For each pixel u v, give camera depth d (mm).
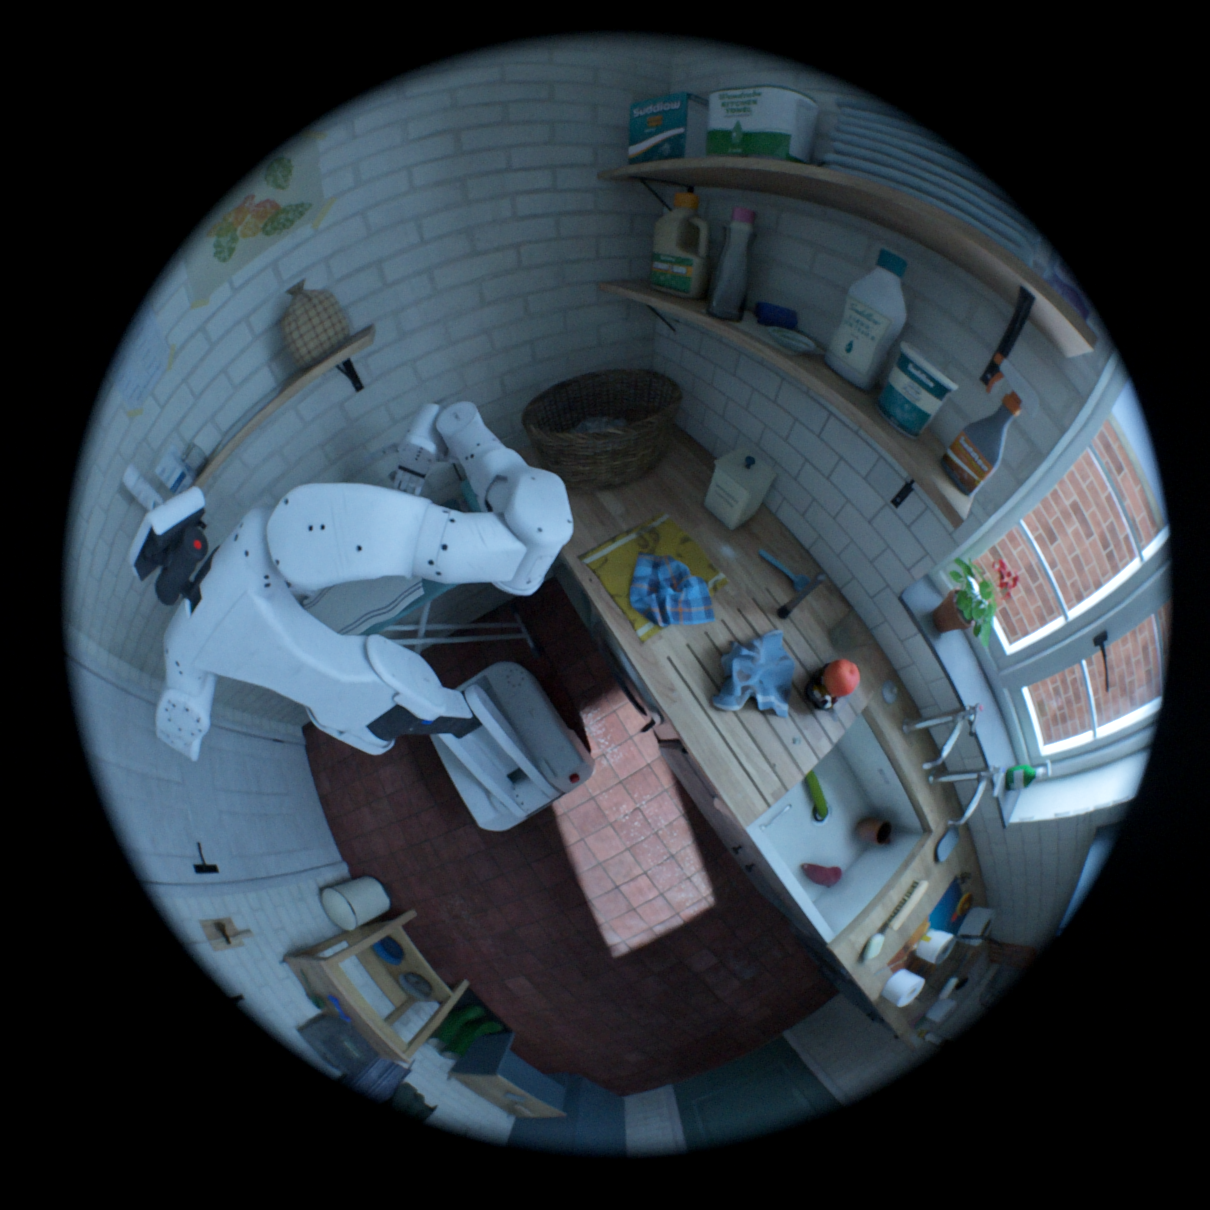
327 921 543
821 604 763
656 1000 741
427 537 297
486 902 1028
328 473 631
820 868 595
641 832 1242
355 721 455
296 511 199
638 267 631
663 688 674
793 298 438
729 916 1003
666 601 741
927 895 334
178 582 119
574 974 840
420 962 650
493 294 538
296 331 249
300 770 1119
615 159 281
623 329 816
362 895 779
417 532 288
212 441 272
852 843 653
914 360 233
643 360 960
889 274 189
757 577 797
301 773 1114
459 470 942
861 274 272
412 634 1452
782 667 669
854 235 214
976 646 487
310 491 203
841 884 560
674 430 1062
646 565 805
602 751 1421
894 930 288
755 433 790
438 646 1631
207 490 327
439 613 1465
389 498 253
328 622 747
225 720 693
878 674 671
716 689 671
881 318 252
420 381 629
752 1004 649
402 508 269
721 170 189
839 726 619
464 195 263
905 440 317
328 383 455
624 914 1037
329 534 224
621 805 1303
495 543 344
